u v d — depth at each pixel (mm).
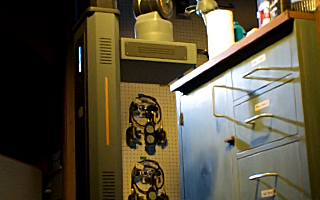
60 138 5269
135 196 4134
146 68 2382
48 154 6072
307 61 2100
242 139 2404
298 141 2069
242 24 4885
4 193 3940
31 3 5399
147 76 2489
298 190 2055
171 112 4505
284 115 2149
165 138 4343
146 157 4360
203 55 4701
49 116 6157
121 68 2369
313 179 2008
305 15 2139
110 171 2140
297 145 2072
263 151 2275
